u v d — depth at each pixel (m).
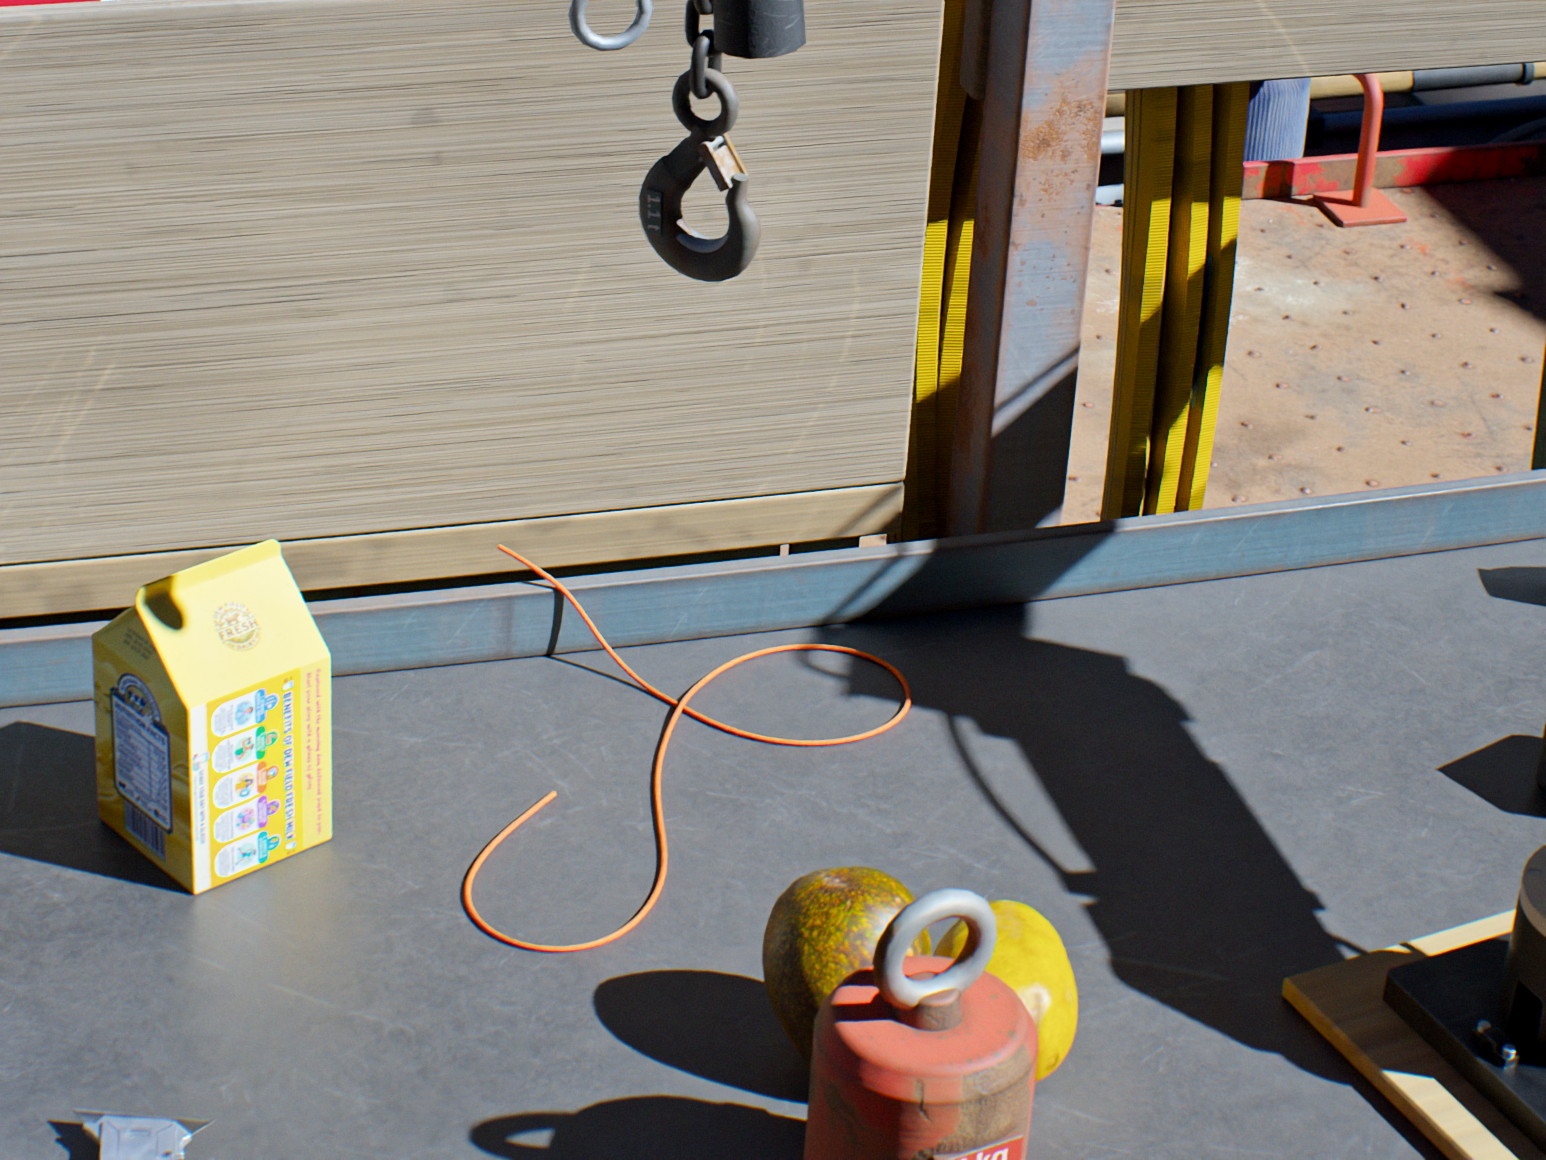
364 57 1.749
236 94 1.736
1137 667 1.856
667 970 1.589
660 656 1.839
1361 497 1.957
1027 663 1.854
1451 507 1.975
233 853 1.623
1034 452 1.962
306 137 1.756
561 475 1.876
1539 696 1.847
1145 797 1.742
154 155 1.735
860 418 1.918
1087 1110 1.511
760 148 1.835
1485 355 4.094
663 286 1.850
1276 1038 1.565
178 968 1.563
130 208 1.742
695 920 1.626
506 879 1.647
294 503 1.835
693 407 1.884
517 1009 1.555
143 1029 1.520
